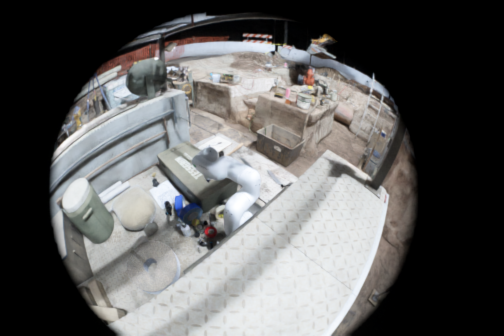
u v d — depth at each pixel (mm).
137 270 852
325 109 2820
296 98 2845
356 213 521
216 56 5825
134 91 1110
